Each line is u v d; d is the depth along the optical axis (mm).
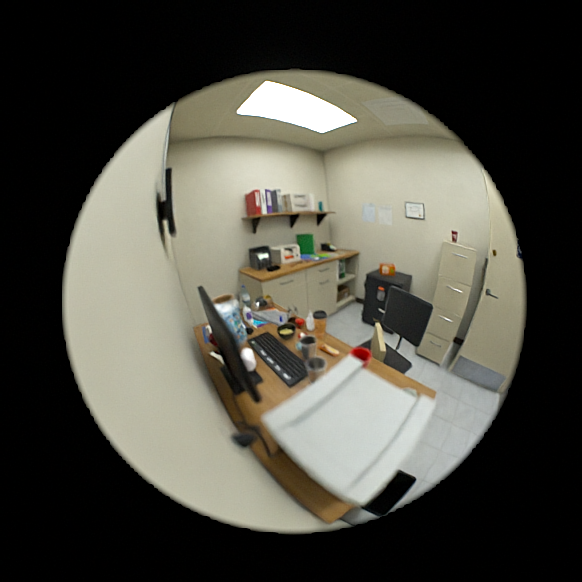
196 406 226
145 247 249
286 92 548
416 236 1667
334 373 493
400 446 229
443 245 1019
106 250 76
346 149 1786
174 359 250
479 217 804
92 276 51
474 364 900
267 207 1713
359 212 2208
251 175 1679
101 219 57
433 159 926
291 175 1998
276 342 979
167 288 485
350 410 388
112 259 90
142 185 197
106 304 71
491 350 709
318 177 2276
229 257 1914
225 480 98
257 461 368
